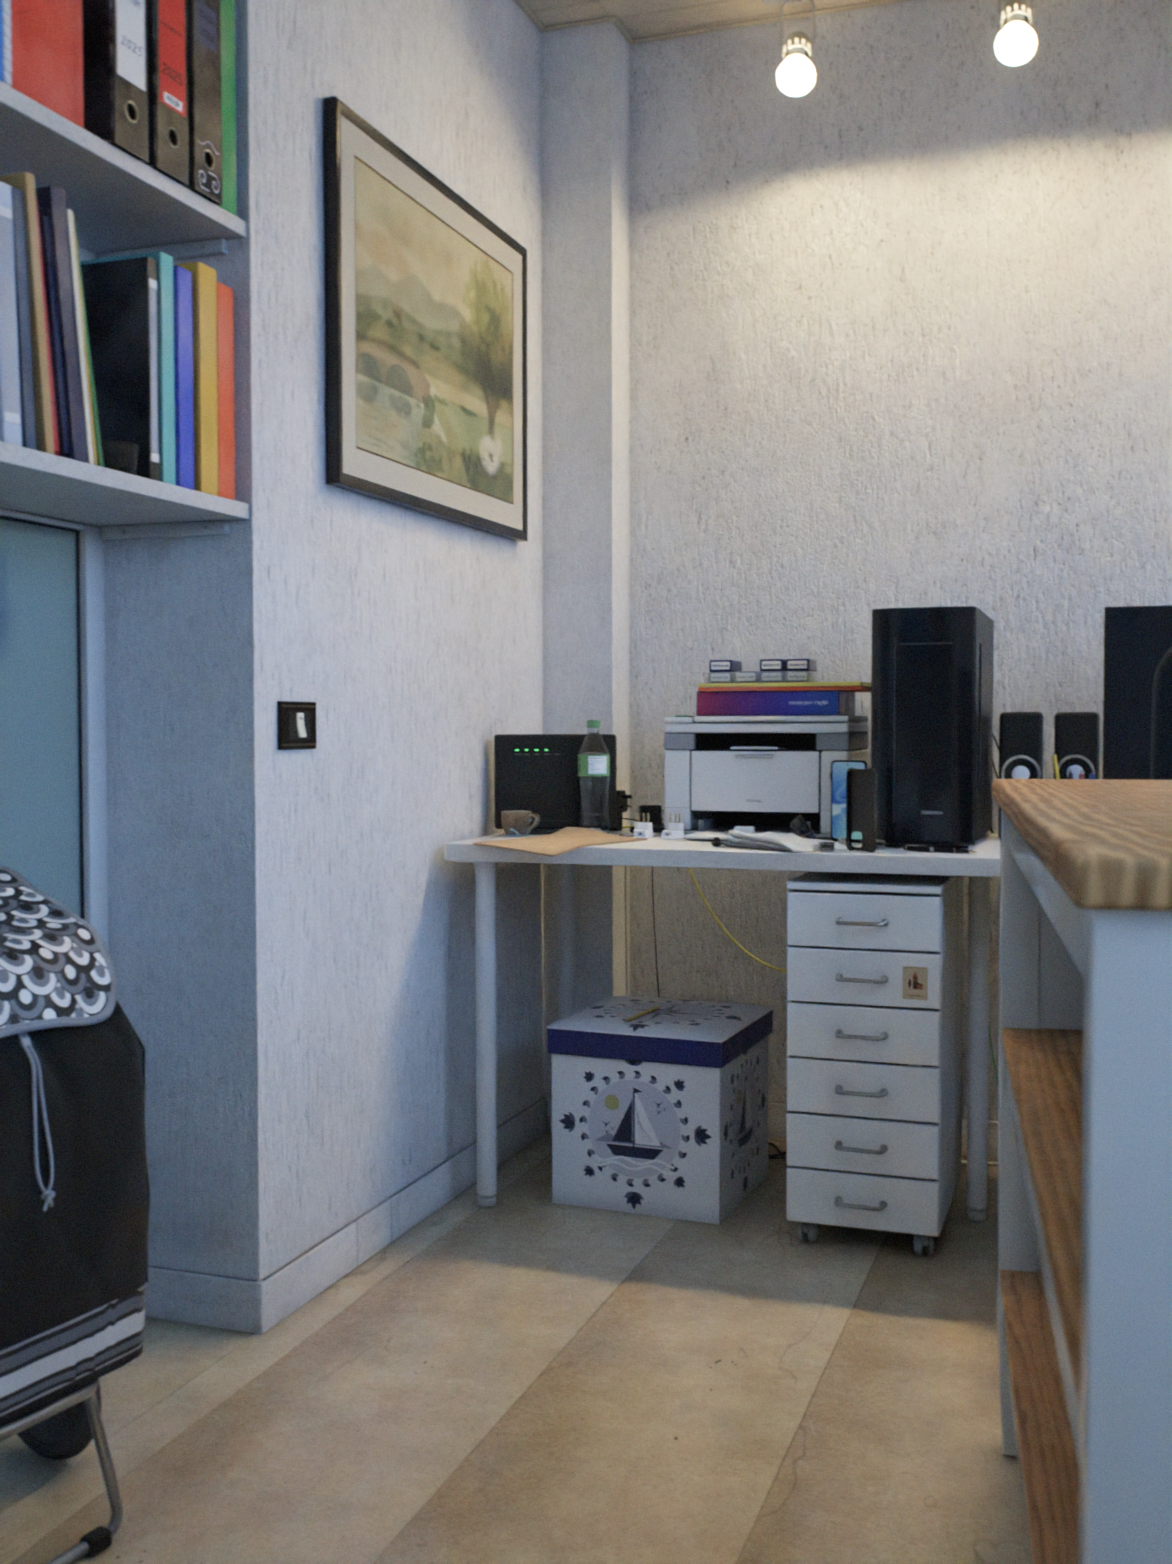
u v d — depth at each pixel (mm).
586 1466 1990
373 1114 2796
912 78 3390
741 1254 2785
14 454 1881
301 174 2520
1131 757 3020
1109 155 3258
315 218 2563
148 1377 2263
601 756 3167
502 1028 3379
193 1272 2465
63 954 1794
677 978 3642
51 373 1973
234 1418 2129
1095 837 979
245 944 2417
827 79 3452
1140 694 3010
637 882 3667
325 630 2609
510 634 3401
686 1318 2485
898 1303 2548
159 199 2200
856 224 3441
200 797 2436
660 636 3628
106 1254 1772
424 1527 1839
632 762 3662
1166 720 2123
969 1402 2176
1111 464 3278
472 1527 1839
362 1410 2153
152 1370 2288
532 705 3533
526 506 3411
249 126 2367
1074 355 3296
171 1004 2468
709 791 3155
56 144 1991
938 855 2712
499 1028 3367
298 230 2512
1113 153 3255
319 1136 2607
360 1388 2225
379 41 2778
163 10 2149
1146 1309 837
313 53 2552
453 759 3120
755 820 3352
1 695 2284
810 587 3503
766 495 3531
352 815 2710
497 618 3329
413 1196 2936
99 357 2193
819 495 3490
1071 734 3068
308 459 2549
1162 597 3252
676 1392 2210
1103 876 824
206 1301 2453
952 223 3371
